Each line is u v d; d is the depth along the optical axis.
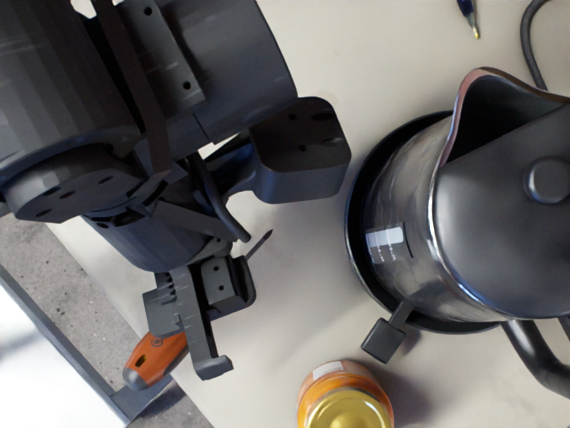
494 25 0.569
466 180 0.353
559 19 0.570
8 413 0.615
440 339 0.580
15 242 1.443
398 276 0.473
